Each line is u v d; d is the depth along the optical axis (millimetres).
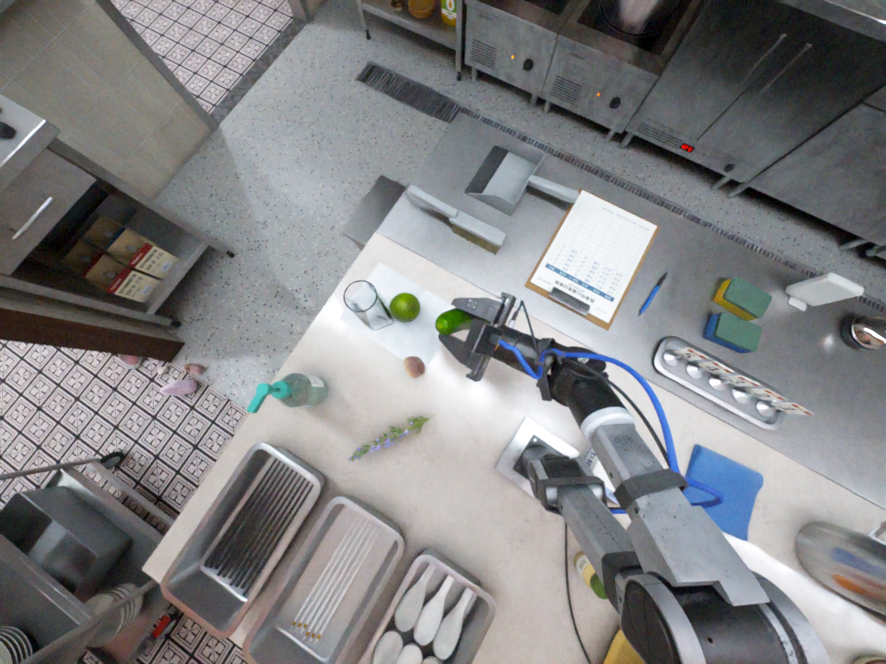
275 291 1655
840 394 629
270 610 515
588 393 331
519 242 711
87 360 1598
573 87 1596
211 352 1594
